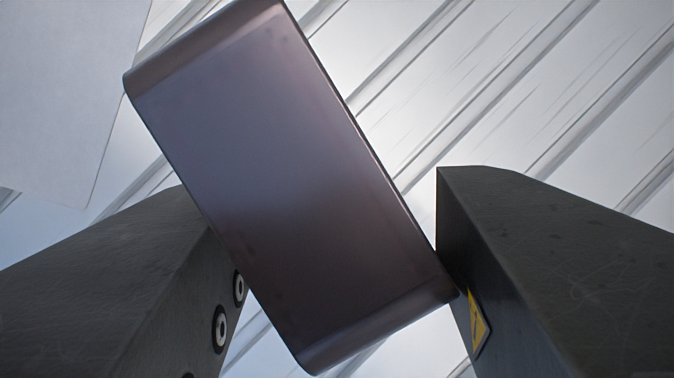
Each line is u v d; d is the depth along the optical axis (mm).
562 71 247
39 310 57
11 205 241
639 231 67
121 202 248
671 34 260
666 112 247
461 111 246
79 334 51
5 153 241
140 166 242
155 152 242
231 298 90
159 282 61
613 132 247
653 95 247
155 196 94
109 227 80
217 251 82
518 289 54
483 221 73
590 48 247
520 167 245
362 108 246
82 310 56
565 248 63
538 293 53
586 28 247
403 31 246
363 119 244
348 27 245
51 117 241
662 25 248
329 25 245
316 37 245
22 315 56
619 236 66
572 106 246
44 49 242
